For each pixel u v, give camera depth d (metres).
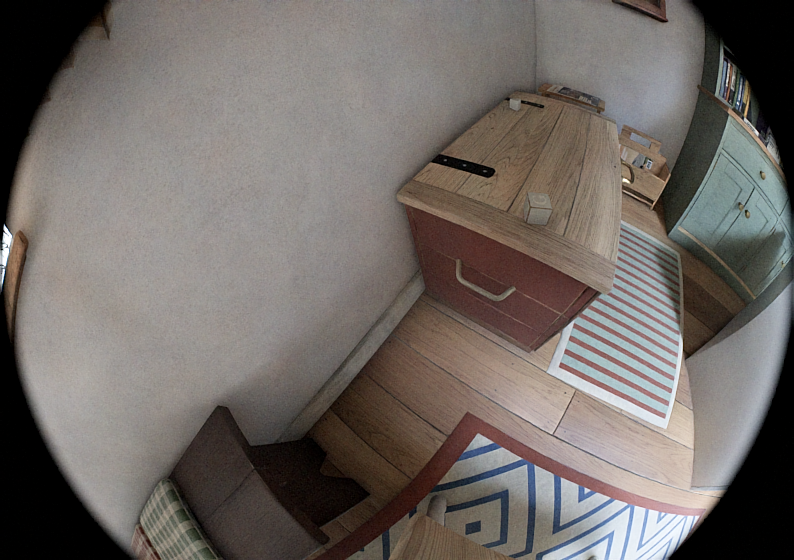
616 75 0.611
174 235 0.207
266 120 0.240
